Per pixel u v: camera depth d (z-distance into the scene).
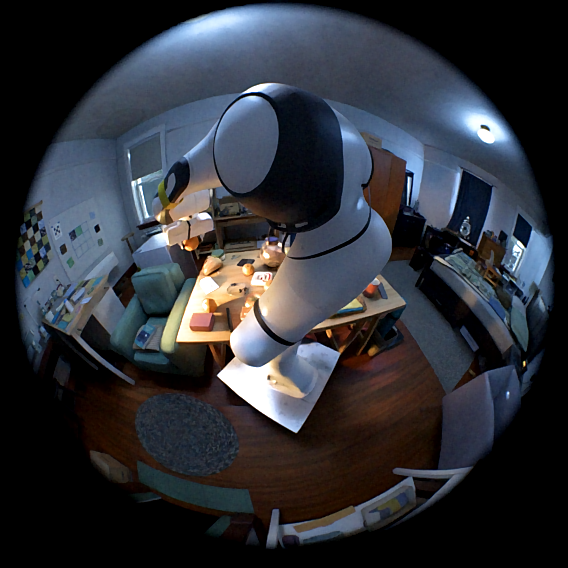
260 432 0.696
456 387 0.600
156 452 0.329
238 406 0.846
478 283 0.967
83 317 0.410
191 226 0.479
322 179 0.074
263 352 0.256
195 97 0.998
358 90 0.948
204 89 0.872
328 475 0.393
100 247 1.256
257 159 0.065
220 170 0.084
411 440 0.432
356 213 0.115
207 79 0.666
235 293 0.778
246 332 0.264
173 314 0.803
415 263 2.299
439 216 2.511
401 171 1.772
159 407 0.672
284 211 0.093
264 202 0.089
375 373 1.015
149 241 1.193
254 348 0.253
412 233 2.890
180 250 1.333
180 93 0.745
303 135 0.054
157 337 0.777
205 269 0.873
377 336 1.044
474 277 1.093
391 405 0.750
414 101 0.626
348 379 1.011
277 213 0.097
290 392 0.473
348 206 0.109
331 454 0.535
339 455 0.518
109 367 0.534
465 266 1.334
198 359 0.871
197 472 0.326
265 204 0.090
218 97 1.176
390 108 1.120
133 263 2.204
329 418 0.771
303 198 0.082
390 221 2.369
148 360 0.675
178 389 0.861
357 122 1.714
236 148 0.063
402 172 1.775
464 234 1.987
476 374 0.549
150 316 0.957
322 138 0.057
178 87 0.596
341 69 0.578
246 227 2.717
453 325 1.160
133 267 2.194
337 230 0.119
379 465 0.360
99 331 0.628
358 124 1.740
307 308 0.180
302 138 0.055
